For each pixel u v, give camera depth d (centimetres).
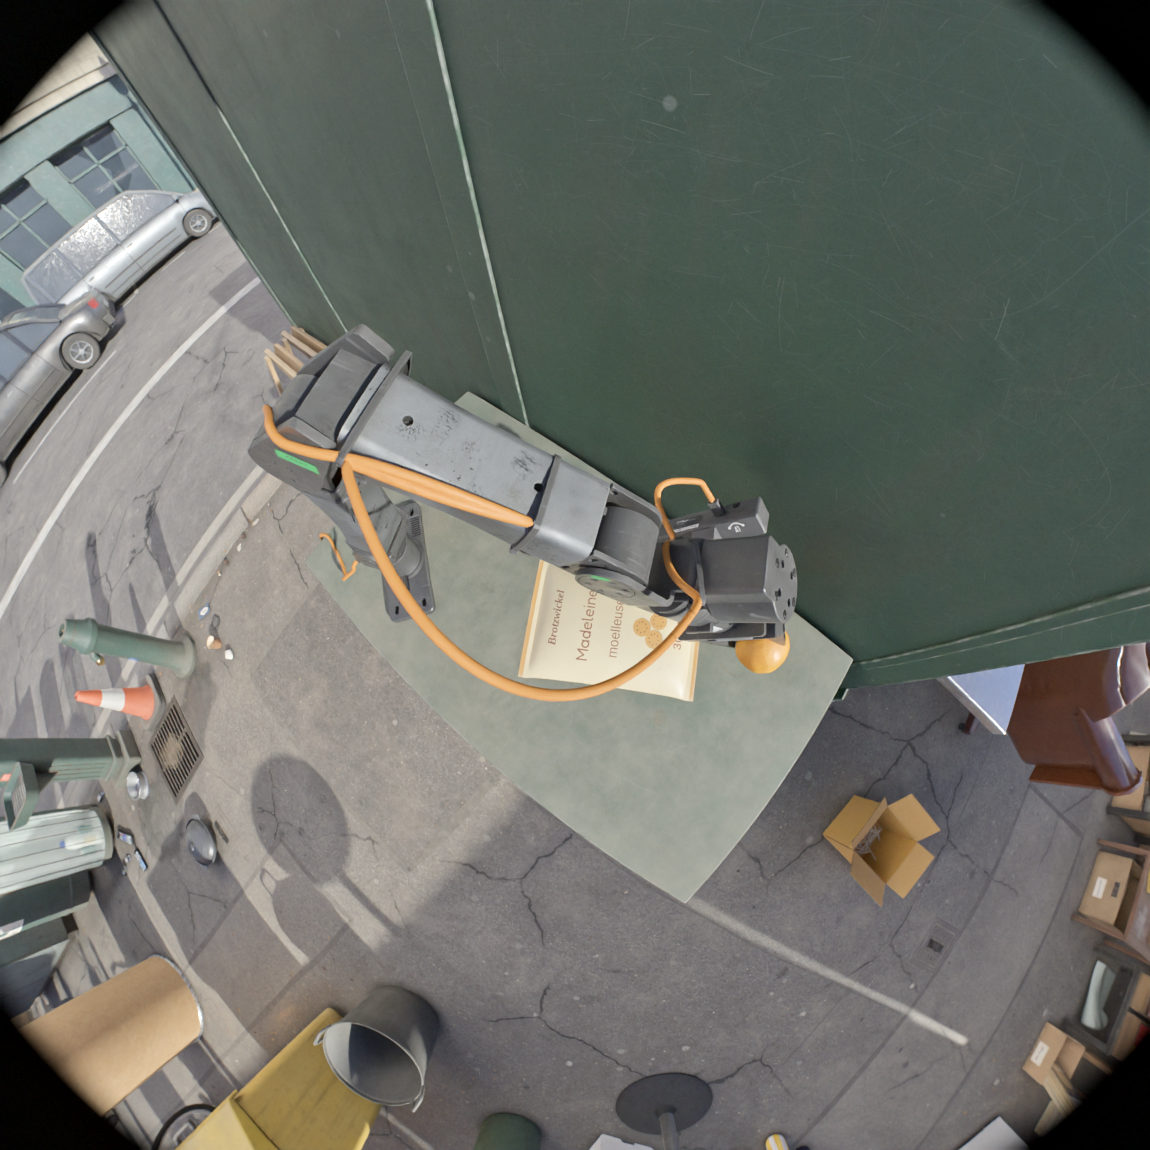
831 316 20.6
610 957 106.9
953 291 13.1
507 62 14.5
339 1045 70.5
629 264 27.9
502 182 25.9
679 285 26.9
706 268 24.0
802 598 52.3
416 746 136.5
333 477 29.3
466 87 17.3
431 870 120.1
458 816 127.7
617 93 14.4
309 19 13.1
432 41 13.6
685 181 18.4
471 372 65.0
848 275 17.3
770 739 49.6
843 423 27.0
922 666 40.1
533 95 16.5
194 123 32.5
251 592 159.0
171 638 152.2
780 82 9.8
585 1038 92.1
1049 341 10.5
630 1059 87.0
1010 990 72.1
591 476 26.6
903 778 121.9
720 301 25.9
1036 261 8.6
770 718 50.6
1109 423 10.0
